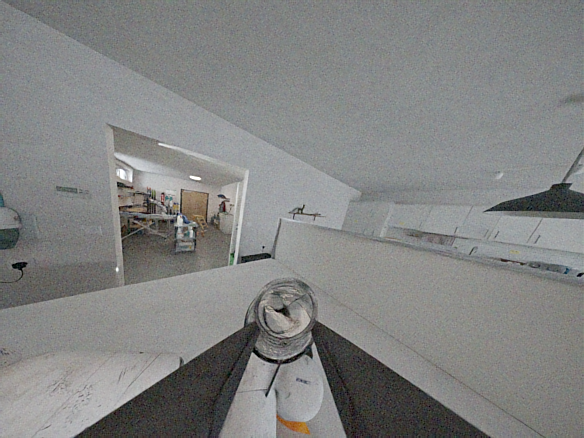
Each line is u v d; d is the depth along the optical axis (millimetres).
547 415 323
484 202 2184
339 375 53
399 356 480
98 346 397
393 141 1223
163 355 174
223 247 3209
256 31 576
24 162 709
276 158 1673
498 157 1268
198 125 1111
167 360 168
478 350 399
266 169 1629
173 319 515
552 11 435
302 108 969
